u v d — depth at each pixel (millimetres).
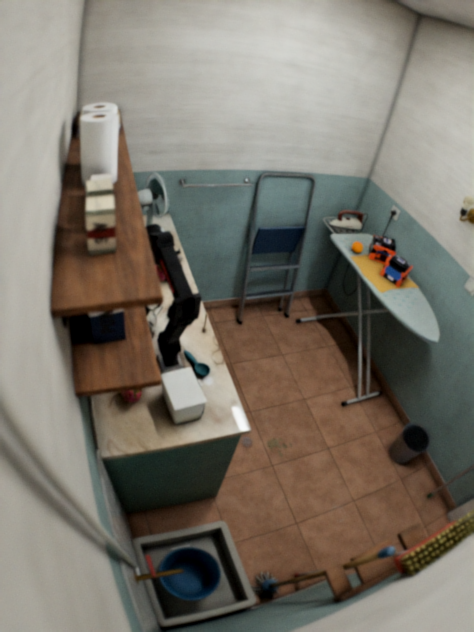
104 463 1235
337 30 1635
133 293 745
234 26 1506
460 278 1927
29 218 514
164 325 1630
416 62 1798
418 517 1988
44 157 653
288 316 3087
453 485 2022
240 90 1816
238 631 822
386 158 2335
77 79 1452
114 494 1332
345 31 1647
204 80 1711
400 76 1954
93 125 882
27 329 454
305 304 3261
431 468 2227
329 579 830
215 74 1702
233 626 964
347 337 3062
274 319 3067
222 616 1399
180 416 1261
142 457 1283
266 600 1554
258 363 2723
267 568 1698
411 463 2286
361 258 2321
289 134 2122
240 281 2935
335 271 3172
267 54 1682
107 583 549
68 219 896
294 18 1534
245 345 2824
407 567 697
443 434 2136
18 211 434
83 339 1008
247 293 2903
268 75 1785
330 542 1845
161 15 1352
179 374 1316
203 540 1730
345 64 1826
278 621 811
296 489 2077
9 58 288
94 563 507
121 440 1221
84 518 466
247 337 2883
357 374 2795
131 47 1441
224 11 1424
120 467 1298
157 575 1078
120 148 1273
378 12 1561
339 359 2876
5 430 282
